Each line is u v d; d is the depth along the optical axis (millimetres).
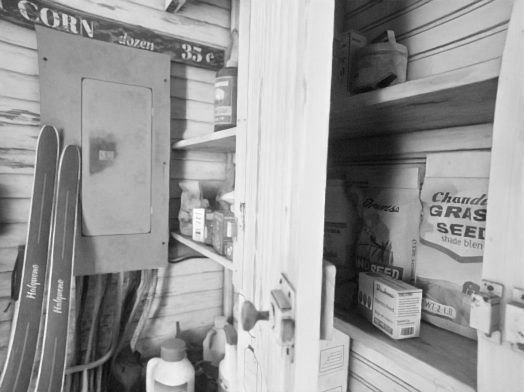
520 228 299
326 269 279
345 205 728
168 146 1175
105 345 1212
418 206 584
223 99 929
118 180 1096
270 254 386
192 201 1215
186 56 1264
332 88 581
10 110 1031
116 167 1090
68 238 985
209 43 1334
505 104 308
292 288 270
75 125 1028
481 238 452
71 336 1159
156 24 1223
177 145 1217
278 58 370
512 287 304
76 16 1079
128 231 1123
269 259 394
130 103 1097
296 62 284
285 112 324
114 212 1097
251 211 601
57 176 1014
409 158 719
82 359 1181
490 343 320
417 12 691
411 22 703
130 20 1177
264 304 423
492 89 375
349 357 858
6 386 834
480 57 591
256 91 572
